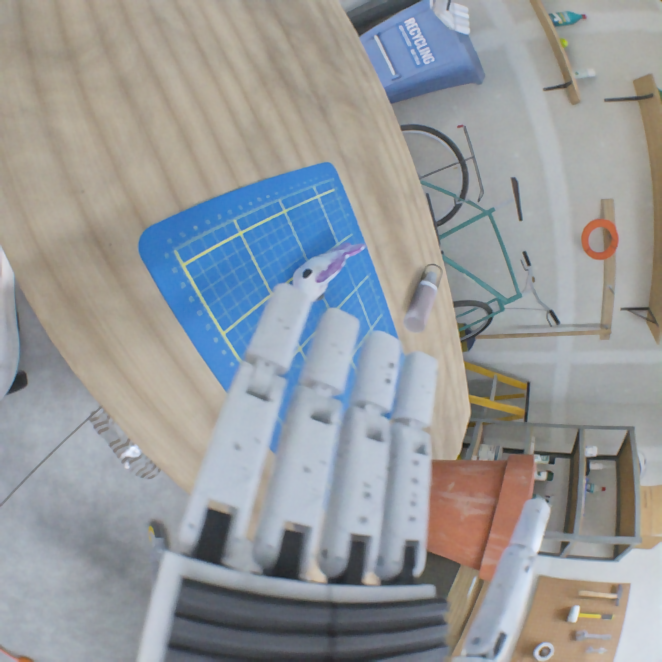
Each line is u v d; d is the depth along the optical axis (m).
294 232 0.229
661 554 0.667
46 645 0.283
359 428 0.089
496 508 0.276
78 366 0.113
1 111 0.060
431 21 0.823
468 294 2.191
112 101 0.111
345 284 0.281
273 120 0.211
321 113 0.262
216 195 0.175
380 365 0.102
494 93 1.236
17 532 0.385
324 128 0.265
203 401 0.169
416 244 0.437
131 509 0.678
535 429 2.102
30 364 0.505
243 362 0.085
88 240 0.115
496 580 0.084
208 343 0.171
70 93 0.089
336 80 0.286
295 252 0.230
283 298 0.095
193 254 0.162
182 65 0.141
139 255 0.138
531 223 1.601
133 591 0.606
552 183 1.367
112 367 0.127
